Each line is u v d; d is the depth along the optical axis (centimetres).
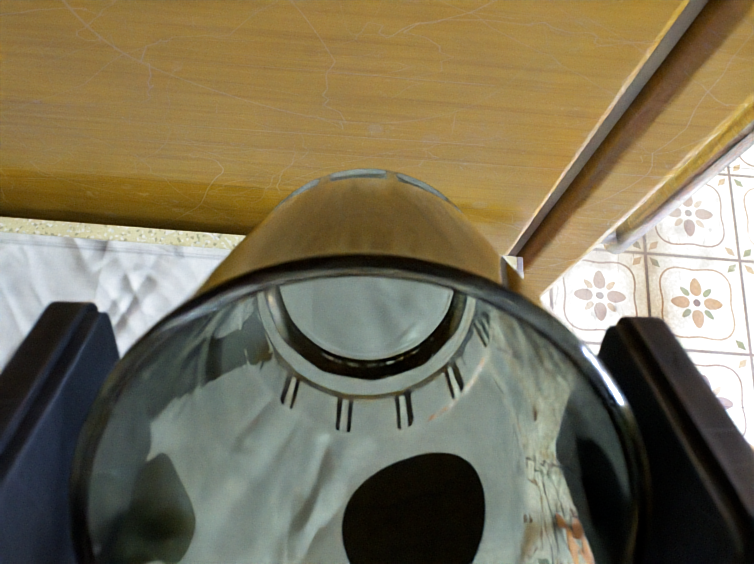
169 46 27.0
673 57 26.6
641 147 32.2
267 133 33.4
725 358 135.7
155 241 42.6
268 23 25.1
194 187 40.6
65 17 25.6
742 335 137.5
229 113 31.8
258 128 33.0
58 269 41.6
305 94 29.7
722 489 6.4
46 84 30.4
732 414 132.0
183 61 27.9
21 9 25.3
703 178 41.6
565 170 35.2
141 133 34.4
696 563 6.6
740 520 6.1
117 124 33.6
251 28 25.5
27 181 41.5
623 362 8.5
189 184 40.2
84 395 7.8
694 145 31.7
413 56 26.5
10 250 41.9
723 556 6.2
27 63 28.8
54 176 40.5
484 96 28.9
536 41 25.1
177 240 42.7
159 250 42.3
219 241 42.8
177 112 32.0
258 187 40.0
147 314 40.9
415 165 35.7
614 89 27.7
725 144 38.1
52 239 42.3
